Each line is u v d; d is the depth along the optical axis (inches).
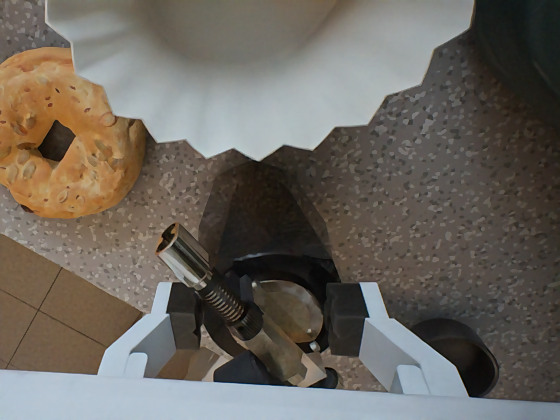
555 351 10.18
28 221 10.63
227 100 5.65
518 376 10.63
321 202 9.38
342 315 5.02
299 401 3.88
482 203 8.91
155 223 10.16
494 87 7.96
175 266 4.76
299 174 9.17
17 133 8.54
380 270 9.89
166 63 6.03
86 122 8.14
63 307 57.49
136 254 10.61
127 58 5.29
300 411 3.79
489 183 8.72
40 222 10.59
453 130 8.37
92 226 10.44
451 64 7.89
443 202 9.01
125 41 5.52
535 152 8.34
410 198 9.07
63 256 10.94
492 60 7.04
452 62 7.87
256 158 4.63
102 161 8.45
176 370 59.62
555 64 6.08
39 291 56.86
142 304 11.26
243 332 5.02
